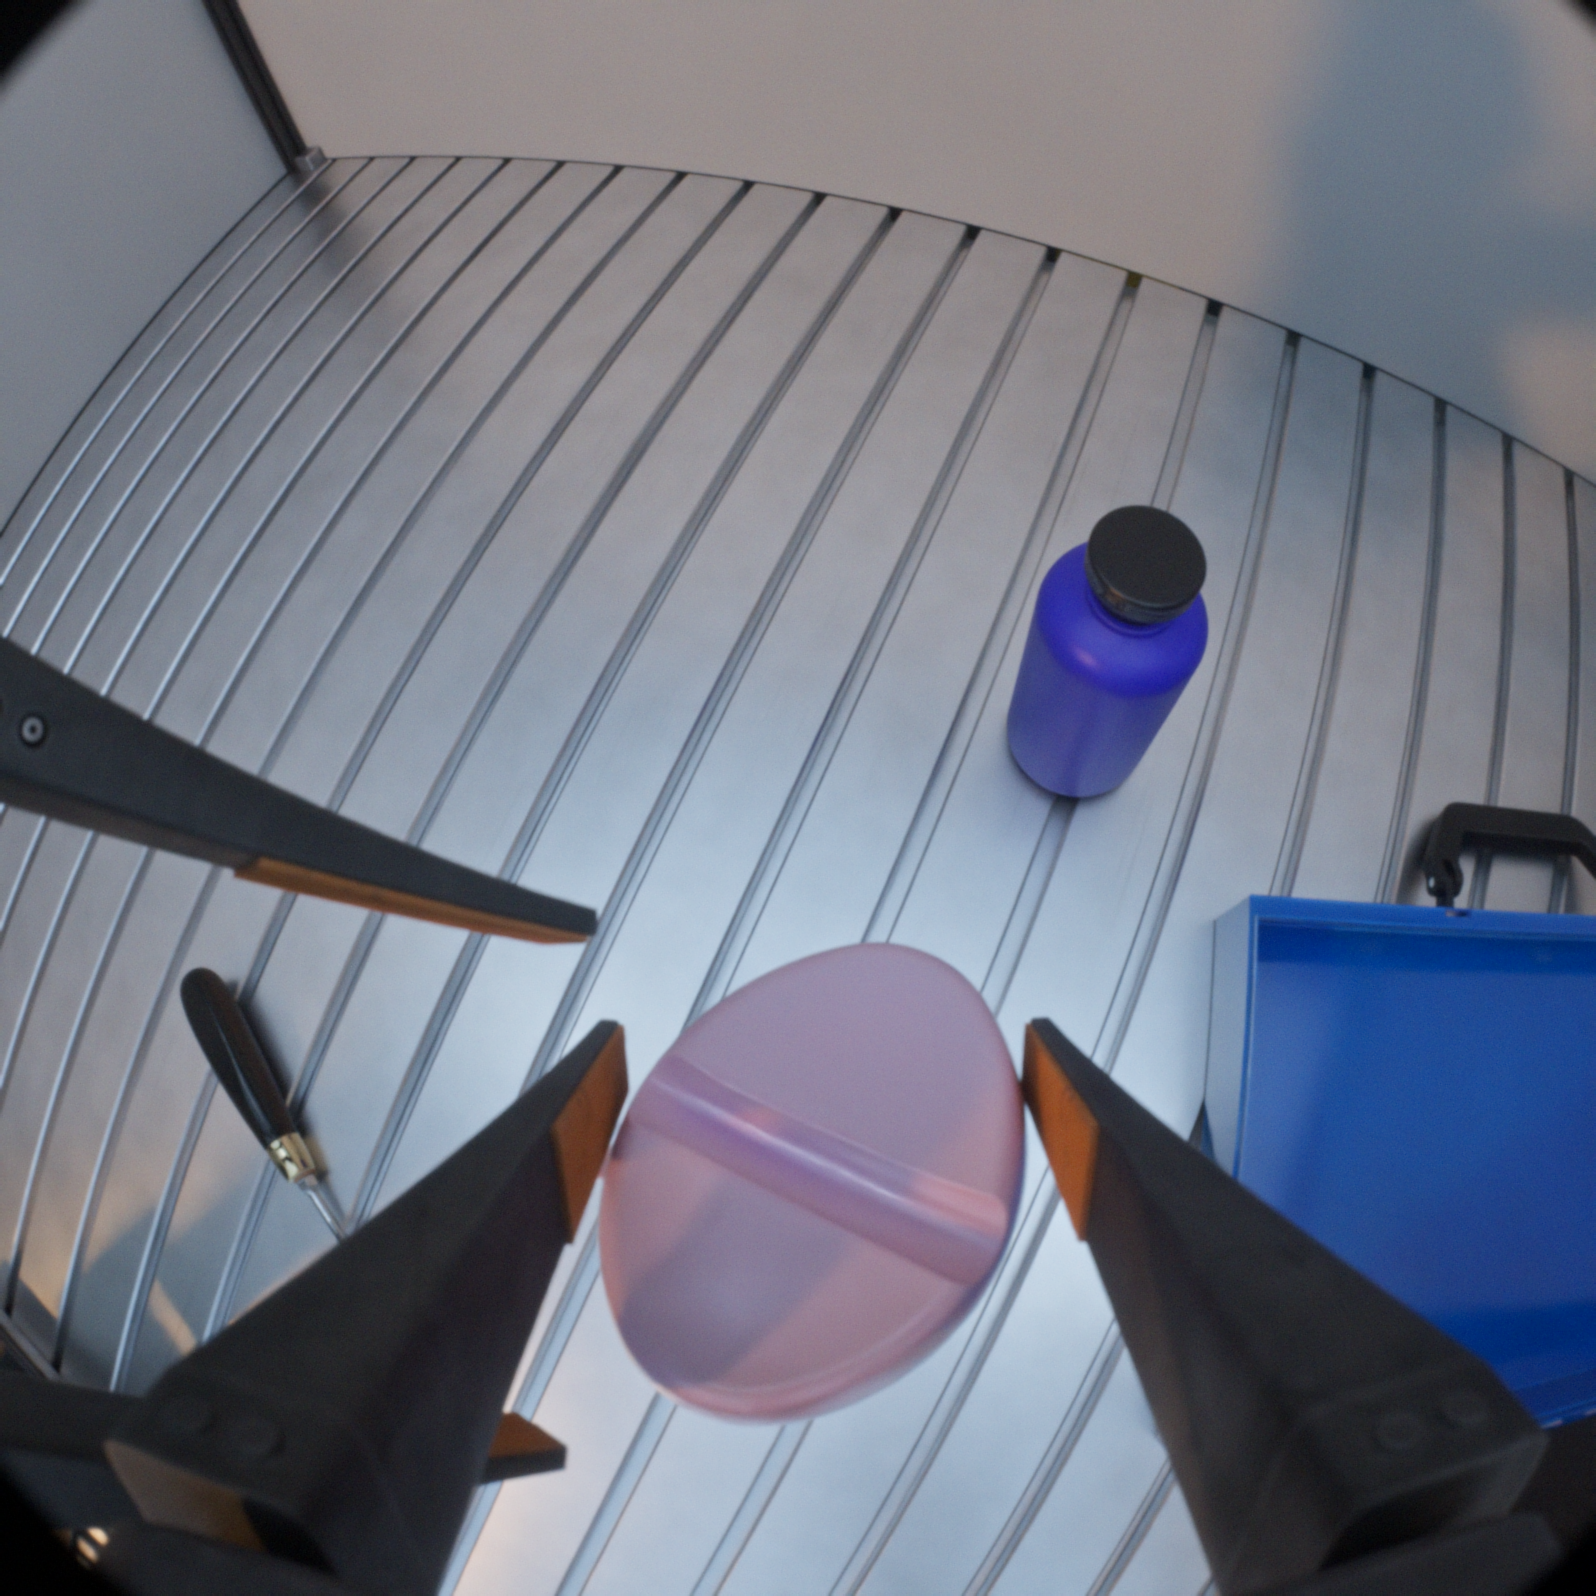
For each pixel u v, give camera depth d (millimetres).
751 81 497
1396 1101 362
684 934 412
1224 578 454
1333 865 402
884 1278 133
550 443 518
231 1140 387
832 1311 131
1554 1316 311
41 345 510
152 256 577
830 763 434
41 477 561
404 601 480
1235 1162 322
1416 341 466
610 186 594
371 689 463
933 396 502
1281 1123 365
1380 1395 55
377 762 449
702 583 469
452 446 515
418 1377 68
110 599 510
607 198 588
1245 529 464
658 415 515
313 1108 392
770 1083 153
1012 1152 144
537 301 553
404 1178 380
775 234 559
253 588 493
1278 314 507
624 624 464
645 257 559
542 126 582
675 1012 401
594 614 468
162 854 440
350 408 545
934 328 520
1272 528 463
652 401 513
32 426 538
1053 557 463
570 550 486
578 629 465
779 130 531
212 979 393
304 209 636
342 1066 398
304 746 455
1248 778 419
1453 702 424
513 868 437
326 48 529
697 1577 310
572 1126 127
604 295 549
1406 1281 332
